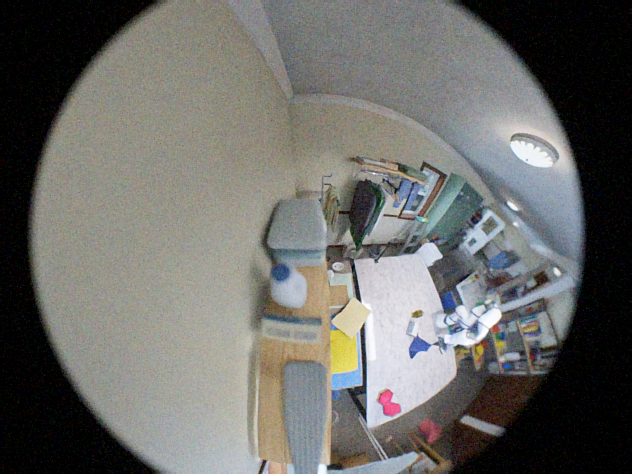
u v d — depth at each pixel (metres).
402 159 0.880
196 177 0.103
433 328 0.483
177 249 0.083
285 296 0.231
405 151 0.790
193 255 0.111
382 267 1.145
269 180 0.446
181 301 0.074
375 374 0.383
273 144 0.425
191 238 0.109
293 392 0.102
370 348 0.575
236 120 0.143
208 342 0.089
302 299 0.275
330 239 2.135
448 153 0.531
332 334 0.640
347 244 2.067
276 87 0.259
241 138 0.188
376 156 0.944
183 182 0.083
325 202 1.039
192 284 0.100
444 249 1.801
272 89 0.233
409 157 0.829
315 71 0.204
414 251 1.855
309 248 0.377
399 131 0.633
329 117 0.687
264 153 0.348
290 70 0.190
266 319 0.244
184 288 0.084
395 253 2.120
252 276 0.307
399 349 0.486
